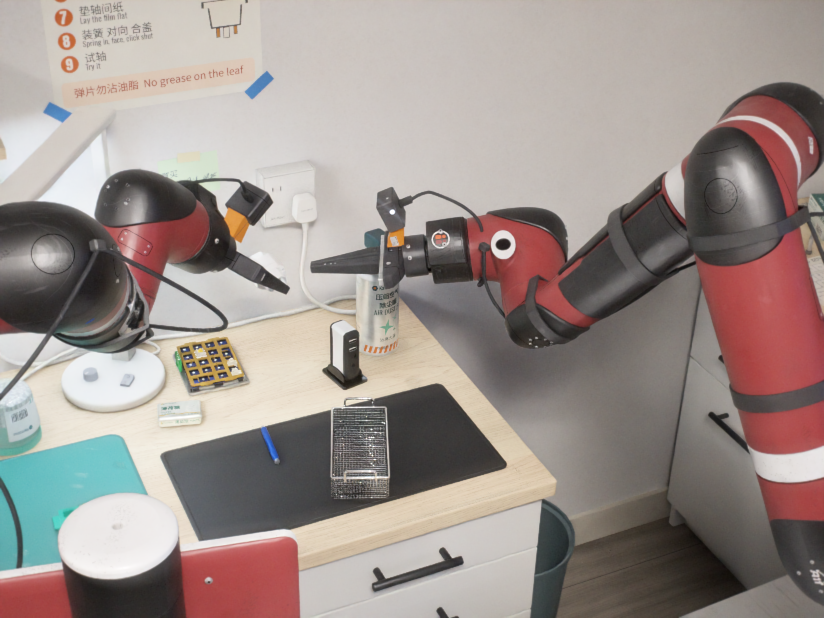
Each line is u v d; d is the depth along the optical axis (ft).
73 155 5.217
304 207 6.365
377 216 6.800
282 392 6.153
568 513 8.685
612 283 4.782
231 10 5.875
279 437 5.847
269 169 6.336
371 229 6.825
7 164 5.792
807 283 3.899
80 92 5.764
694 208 3.941
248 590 3.155
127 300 3.815
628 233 4.664
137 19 5.709
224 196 6.348
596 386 8.178
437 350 6.491
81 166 5.948
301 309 6.758
